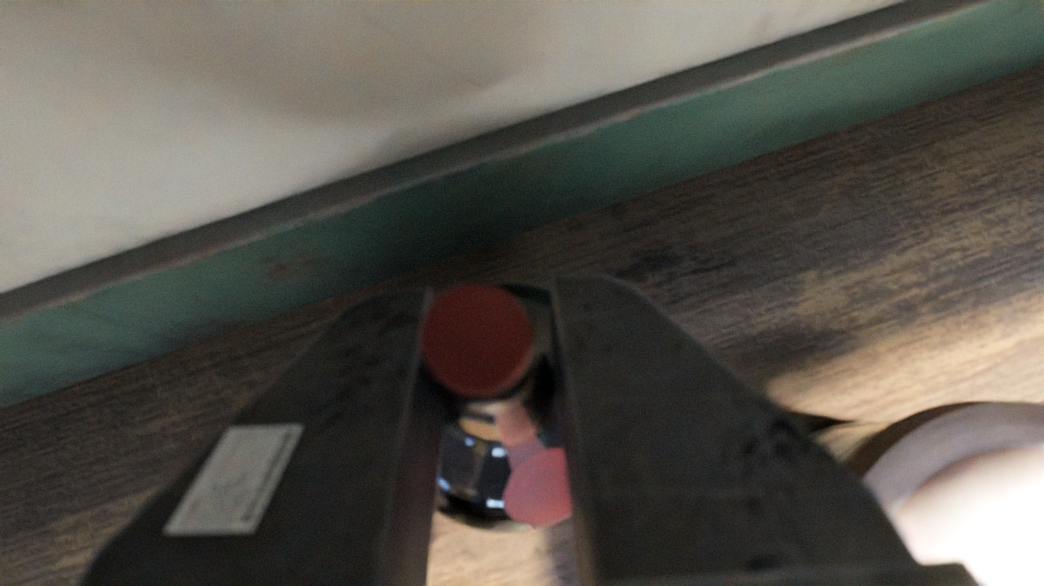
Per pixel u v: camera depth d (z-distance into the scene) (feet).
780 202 0.821
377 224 0.642
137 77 0.389
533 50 0.501
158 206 0.529
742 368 0.773
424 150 0.590
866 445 0.527
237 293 0.687
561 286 0.397
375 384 0.322
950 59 0.730
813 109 0.738
